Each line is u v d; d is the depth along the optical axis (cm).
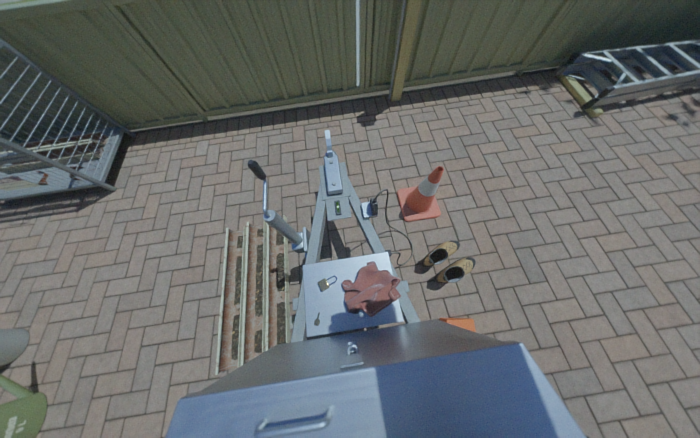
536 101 185.0
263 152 177.9
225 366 111.9
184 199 163.2
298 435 34.4
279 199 158.8
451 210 147.9
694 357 108.1
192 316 128.7
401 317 79.9
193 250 145.8
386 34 153.4
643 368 107.4
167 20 127.0
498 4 145.9
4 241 156.8
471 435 33.3
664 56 185.6
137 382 116.4
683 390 103.1
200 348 121.5
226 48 146.8
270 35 143.6
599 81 180.5
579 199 146.1
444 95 194.8
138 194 167.4
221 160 176.9
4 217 165.3
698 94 178.6
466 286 127.3
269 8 130.6
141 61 146.5
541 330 116.3
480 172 159.0
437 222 144.8
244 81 169.7
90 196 169.1
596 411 101.7
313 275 87.9
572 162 158.3
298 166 170.1
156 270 141.7
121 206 163.6
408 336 58.7
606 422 100.3
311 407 35.8
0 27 120.9
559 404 34.3
